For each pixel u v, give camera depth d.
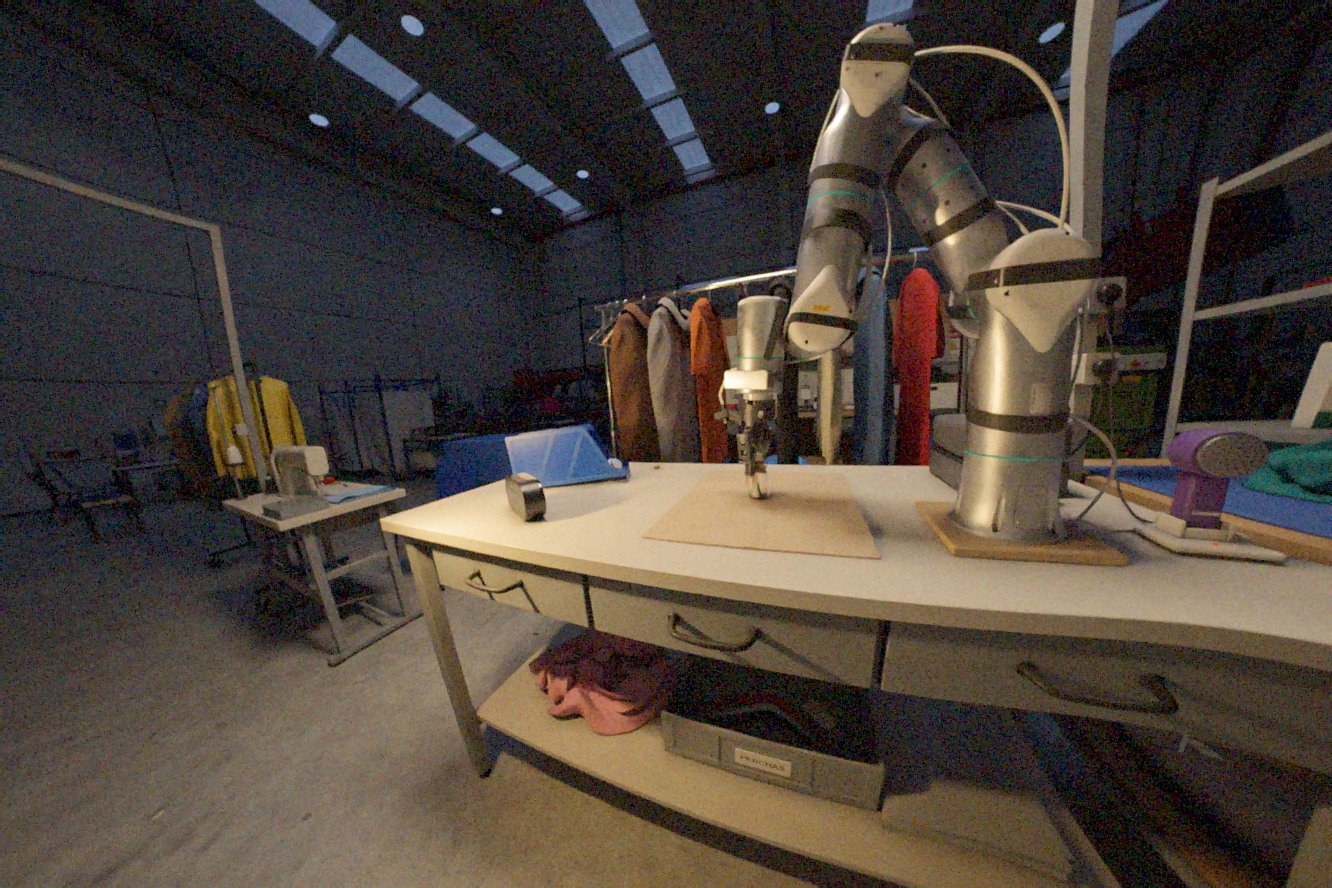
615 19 6.389
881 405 0.947
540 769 0.935
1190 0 6.078
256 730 1.000
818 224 0.476
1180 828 0.493
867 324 1.053
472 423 5.786
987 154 8.847
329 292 8.649
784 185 10.803
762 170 11.382
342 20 5.509
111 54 5.139
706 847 0.721
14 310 4.571
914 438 1.065
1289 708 0.252
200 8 5.214
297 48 5.923
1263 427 0.818
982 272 0.417
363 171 8.862
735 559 0.480
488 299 13.917
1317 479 0.438
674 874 0.669
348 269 9.060
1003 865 0.476
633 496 0.827
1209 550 0.330
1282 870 0.449
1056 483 0.404
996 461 0.432
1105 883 0.444
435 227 11.543
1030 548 0.395
